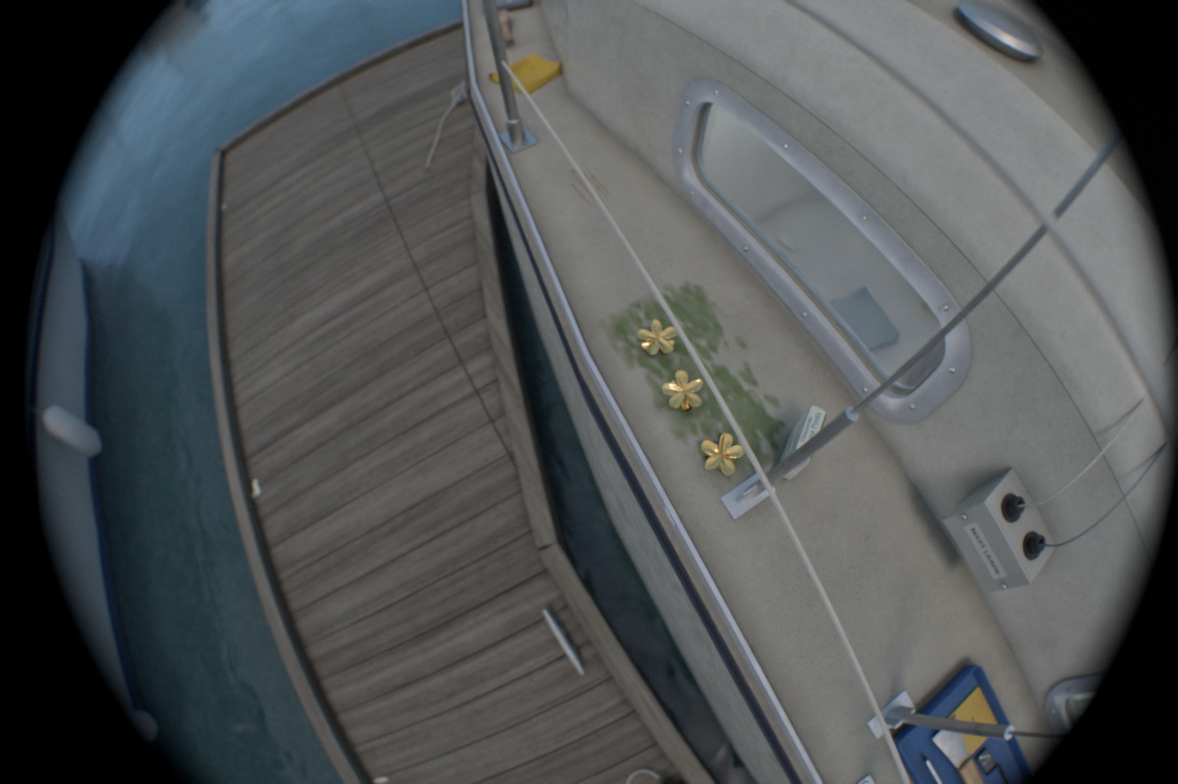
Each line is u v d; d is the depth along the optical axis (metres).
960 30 0.467
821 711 0.544
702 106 0.726
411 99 2.936
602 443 0.925
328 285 2.281
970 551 0.513
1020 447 0.455
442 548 1.742
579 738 1.464
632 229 0.880
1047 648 0.452
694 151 0.814
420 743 1.431
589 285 0.834
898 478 0.671
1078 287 0.343
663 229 0.877
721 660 0.714
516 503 1.802
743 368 0.758
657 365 0.768
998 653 0.534
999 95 0.411
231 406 2.010
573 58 0.964
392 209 2.463
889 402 0.650
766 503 0.673
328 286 2.278
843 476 0.680
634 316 0.805
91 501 2.171
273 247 2.448
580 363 0.776
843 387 0.736
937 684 0.533
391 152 2.686
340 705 1.482
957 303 0.479
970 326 0.473
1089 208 0.343
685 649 1.337
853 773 0.494
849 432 0.706
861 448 0.695
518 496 1.813
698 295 0.815
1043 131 0.384
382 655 1.574
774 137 0.615
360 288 2.253
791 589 0.621
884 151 0.479
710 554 0.650
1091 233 0.338
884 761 0.494
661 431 0.725
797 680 0.567
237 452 1.887
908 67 0.452
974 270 0.437
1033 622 0.478
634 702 1.431
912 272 0.520
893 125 0.463
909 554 0.622
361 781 1.305
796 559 0.637
